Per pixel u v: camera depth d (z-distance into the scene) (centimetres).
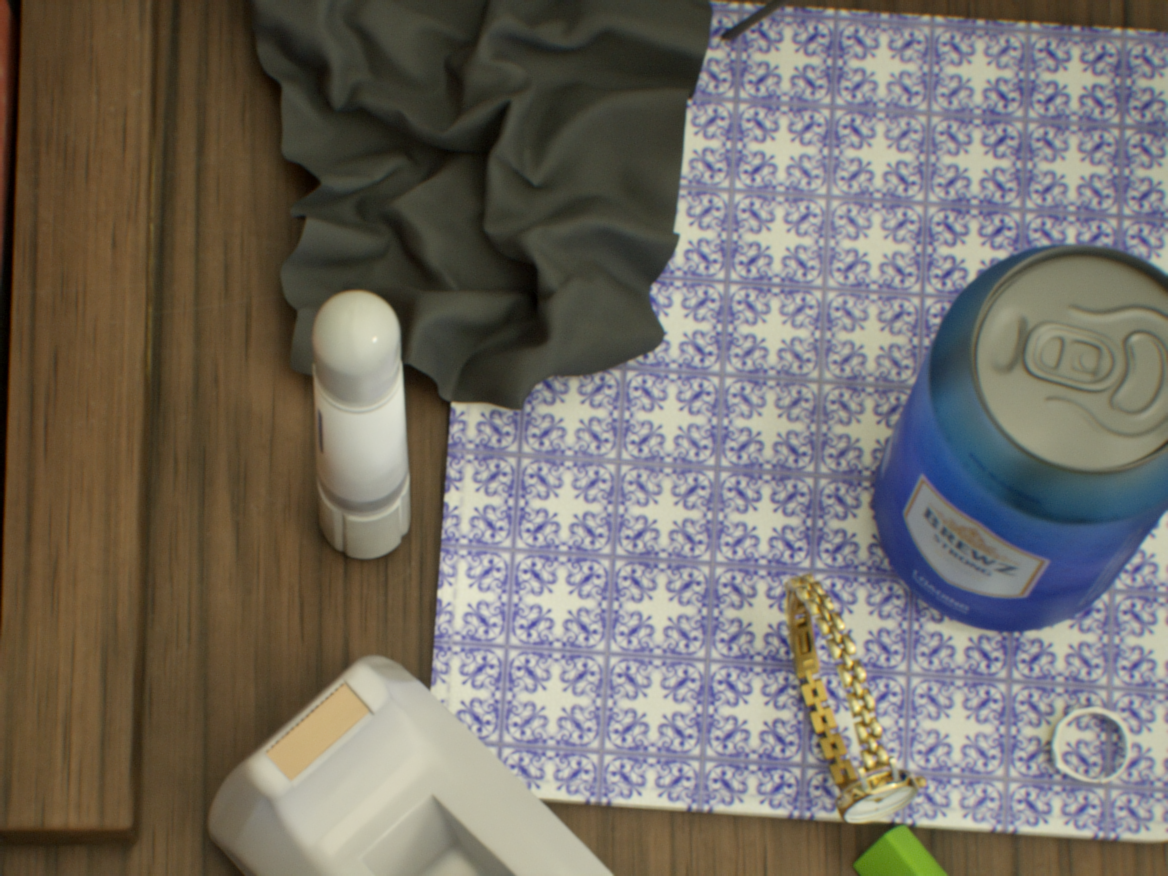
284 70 89.5
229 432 87.7
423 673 86.2
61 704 83.7
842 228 88.8
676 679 85.8
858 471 87.2
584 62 89.5
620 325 86.8
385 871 81.4
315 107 89.7
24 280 86.3
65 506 84.9
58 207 86.8
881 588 86.5
